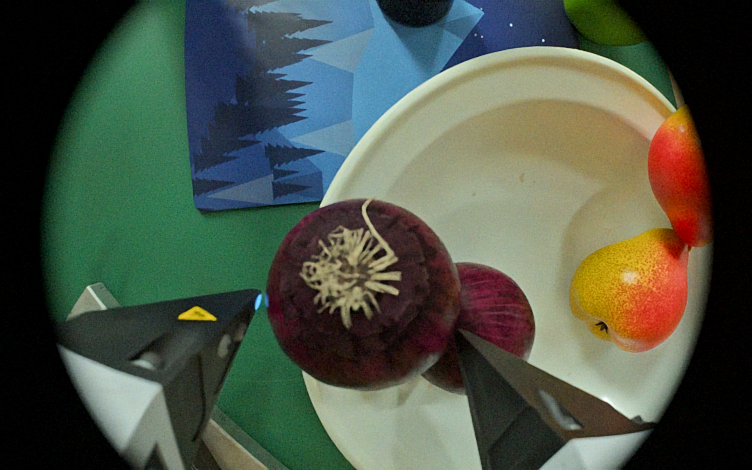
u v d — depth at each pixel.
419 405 0.194
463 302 0.137
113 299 0.197
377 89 0.194
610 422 0.064
